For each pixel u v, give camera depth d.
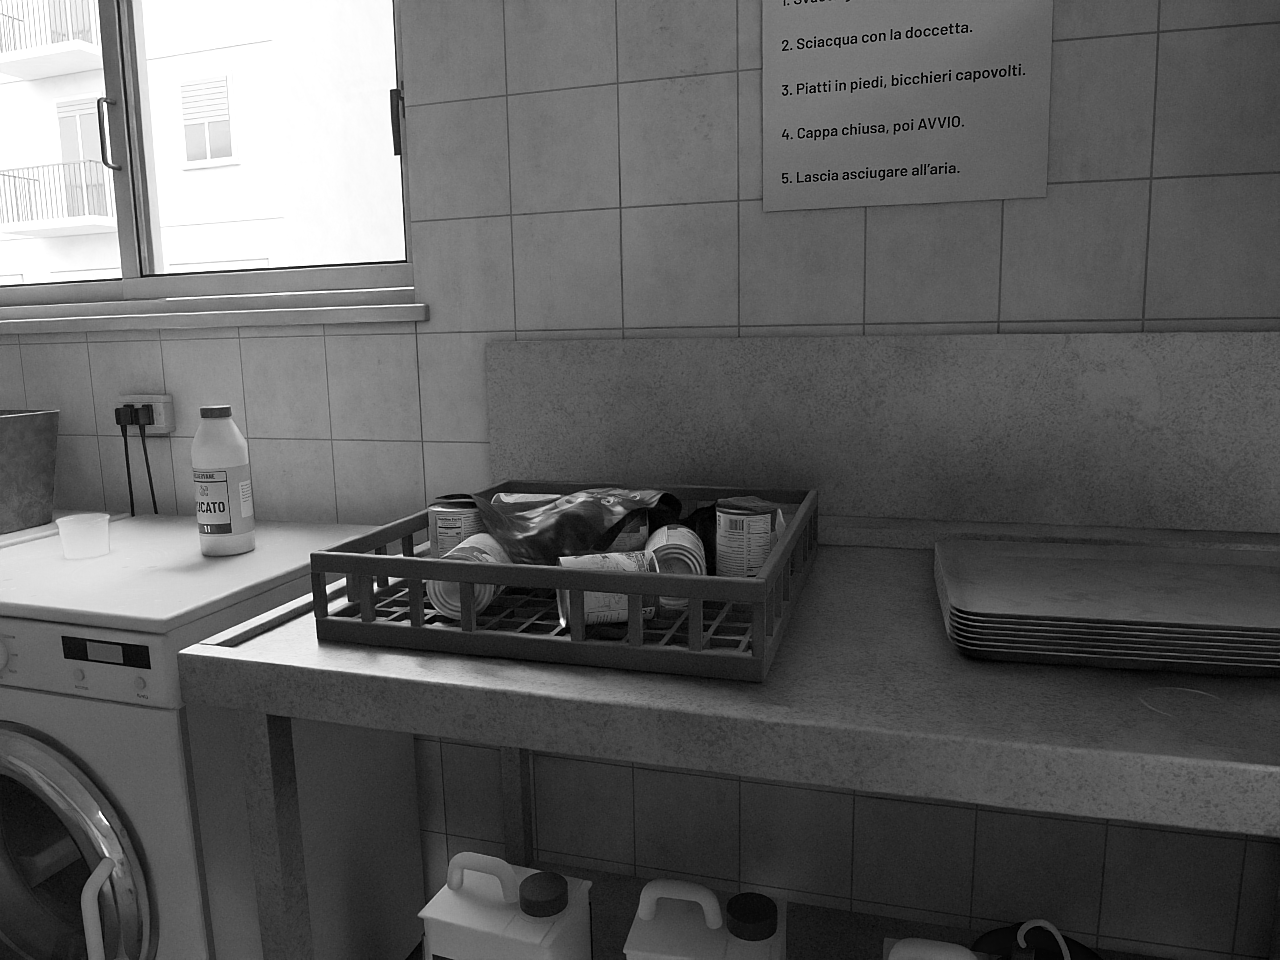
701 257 1.445
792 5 1.341
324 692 0.860
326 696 0.860
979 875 1.468
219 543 1.406
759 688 0.821
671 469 1.499
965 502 1.369
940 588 1.022
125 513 1.792
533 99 1.486
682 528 1.085
